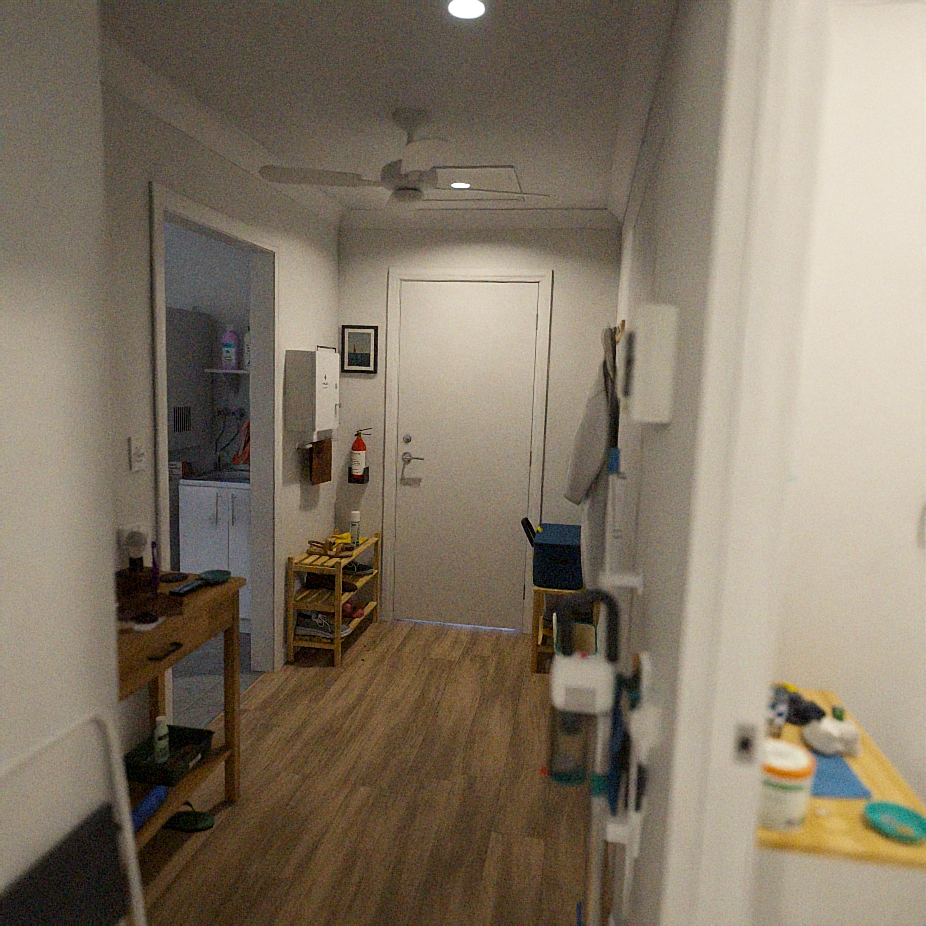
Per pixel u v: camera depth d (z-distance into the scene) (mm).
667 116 1661
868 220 1572
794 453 1657
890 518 1638
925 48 1513
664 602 1221
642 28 1810
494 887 2115
